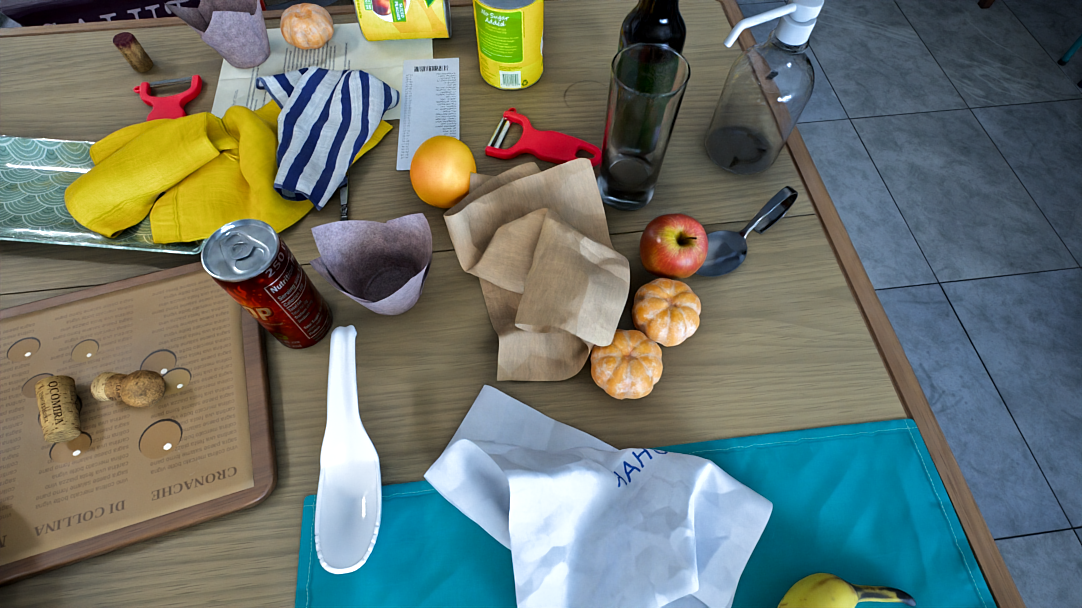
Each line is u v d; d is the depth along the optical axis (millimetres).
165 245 513
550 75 651
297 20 634
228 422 436
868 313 503
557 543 373
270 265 383
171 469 419
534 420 447
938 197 1547
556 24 697
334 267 461
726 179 577
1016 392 1271
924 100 1734
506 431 437
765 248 536
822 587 369
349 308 499
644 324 464
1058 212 1526
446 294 507
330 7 709
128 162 518
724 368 475
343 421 405
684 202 562
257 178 528
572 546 383
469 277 516
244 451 426
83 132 599
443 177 503
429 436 444
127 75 643
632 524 380
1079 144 1650
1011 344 1329
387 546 404
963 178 1581
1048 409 1252
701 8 716
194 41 673
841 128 1671
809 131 1663
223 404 443
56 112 613
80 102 621
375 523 385
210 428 434
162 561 398
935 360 1307
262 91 632
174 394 447
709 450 441
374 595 389
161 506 406
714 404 460
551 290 439
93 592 389
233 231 396
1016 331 1346
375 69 652
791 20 457
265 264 378
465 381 467
